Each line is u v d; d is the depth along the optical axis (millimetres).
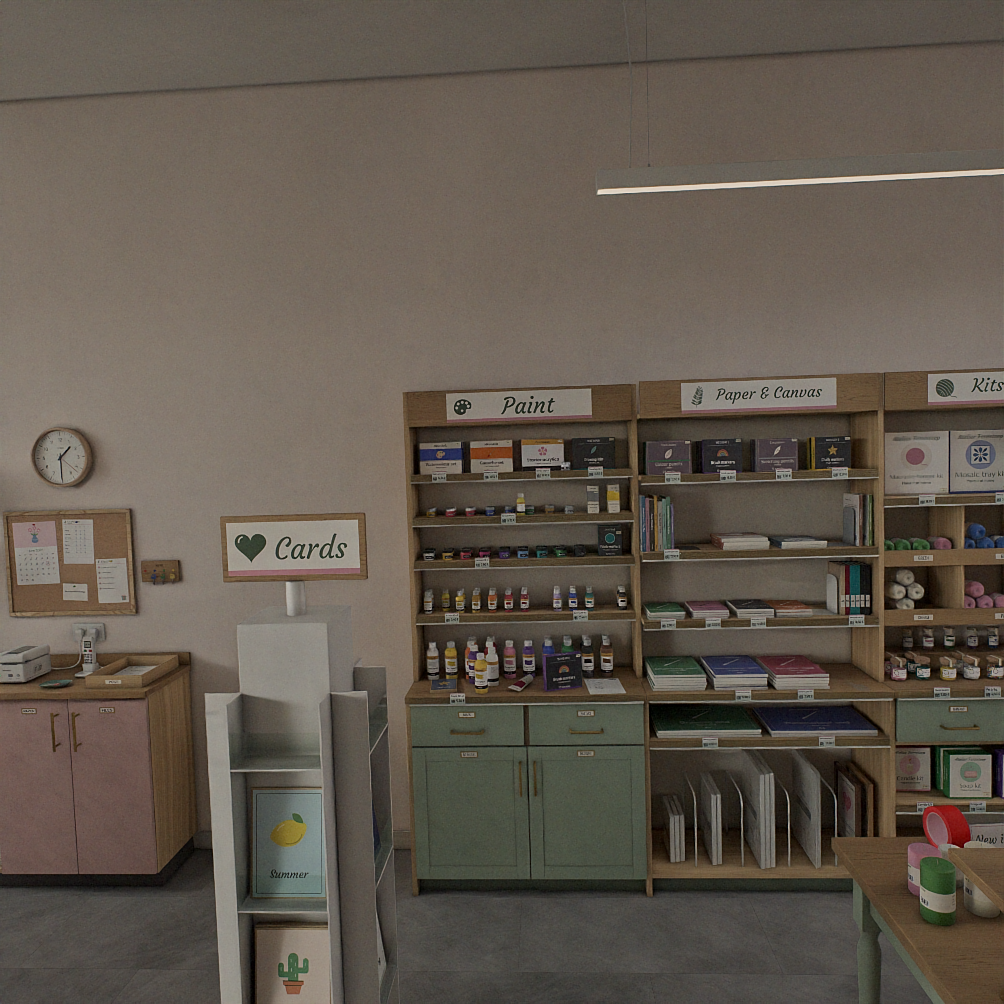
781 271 3385
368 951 1107
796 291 3386
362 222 3476
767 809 3167
